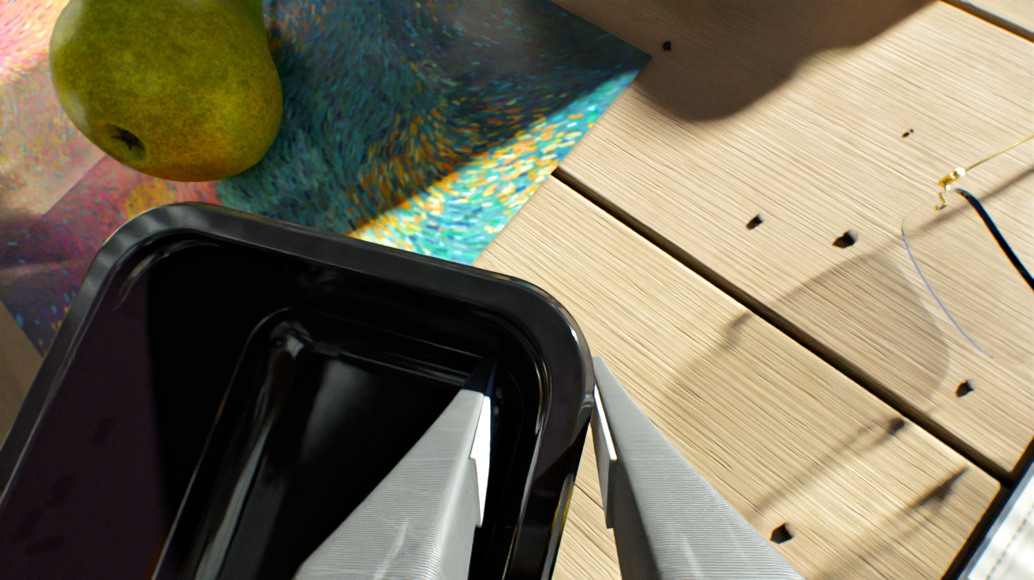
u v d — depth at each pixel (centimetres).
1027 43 16.2
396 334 14.6
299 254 10.4
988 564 12.1
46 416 10.1
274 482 15.0
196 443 14.0
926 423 13.6
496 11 19.3
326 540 5.8
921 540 12.6
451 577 5.9
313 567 5.4
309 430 15.3
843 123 16.2
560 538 8.6
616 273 15.8
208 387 14.0
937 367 13.8
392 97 18.7
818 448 13.6
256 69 15.1
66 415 10.5
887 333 14.2
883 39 17.0
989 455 13.0
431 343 14.4
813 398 14.0
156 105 13.3
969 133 15.6
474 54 18.8
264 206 18.1
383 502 6.5
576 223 16.4
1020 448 12.9
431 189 17.4
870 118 16.2
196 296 12.9
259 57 15.3
